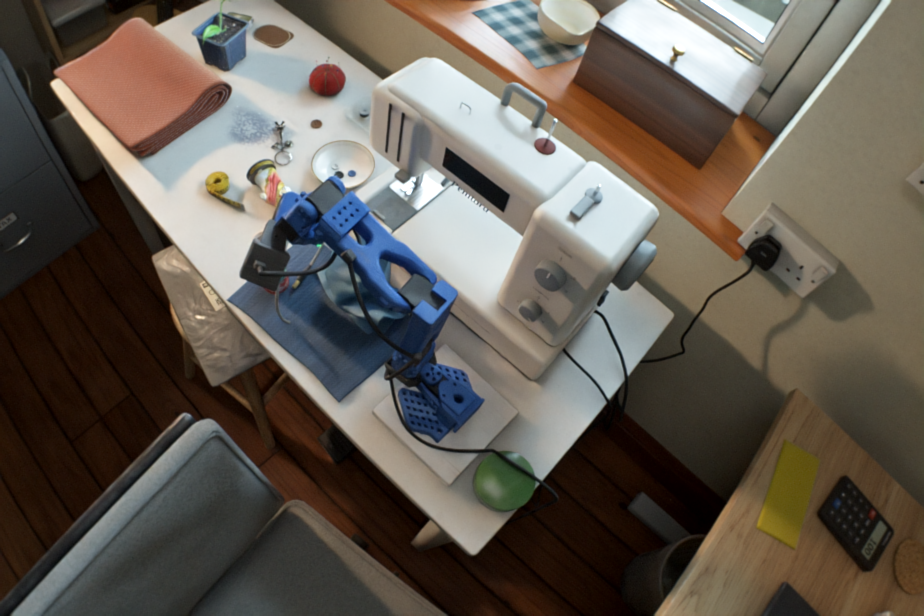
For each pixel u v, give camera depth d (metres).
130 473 0.567
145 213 1.394
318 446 1.463
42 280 1.552
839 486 0.814
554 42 1.057
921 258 0.672
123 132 0.898
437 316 0.572
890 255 0.708
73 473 1.303
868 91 0.607
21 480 1.261
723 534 0.765
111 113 0.919
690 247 0.993
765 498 0.802
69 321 1.506
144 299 1.583
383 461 0.747
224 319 1.085
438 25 1.033
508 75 0.991
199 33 1.017
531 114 1.074
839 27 0.815
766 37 0.957
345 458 1.447
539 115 0.672
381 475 1.451
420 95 0.688
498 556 1.388
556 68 1.016
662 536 1.435
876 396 0.858
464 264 0.834
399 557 1.352
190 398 1.465
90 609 0.525
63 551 0.512
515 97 1.075
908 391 0.801
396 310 0.589
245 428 1.453
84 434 1.359
